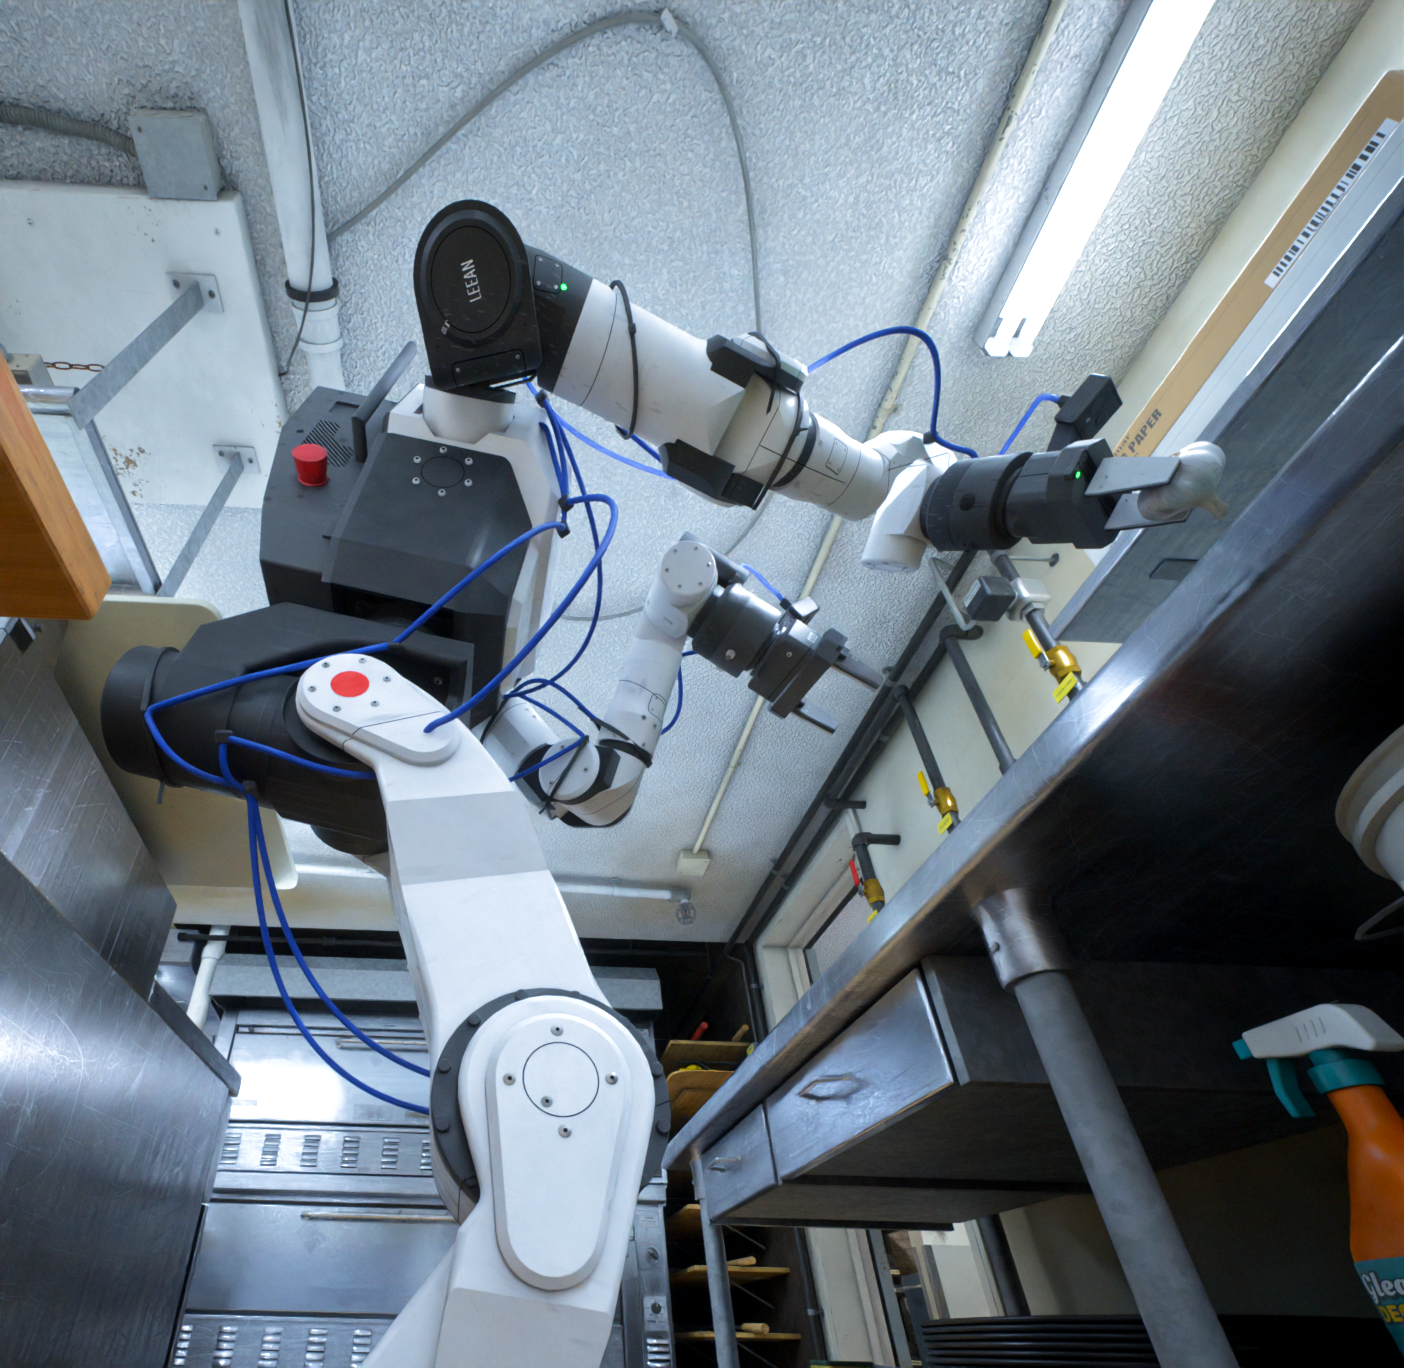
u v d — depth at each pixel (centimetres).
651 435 68.3
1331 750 49.4
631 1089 39.2
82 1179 81.0
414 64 105.7
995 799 58.8
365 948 374.6
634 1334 262.0
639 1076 40.1
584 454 151.1
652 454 76.3
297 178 108.6
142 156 110.5
